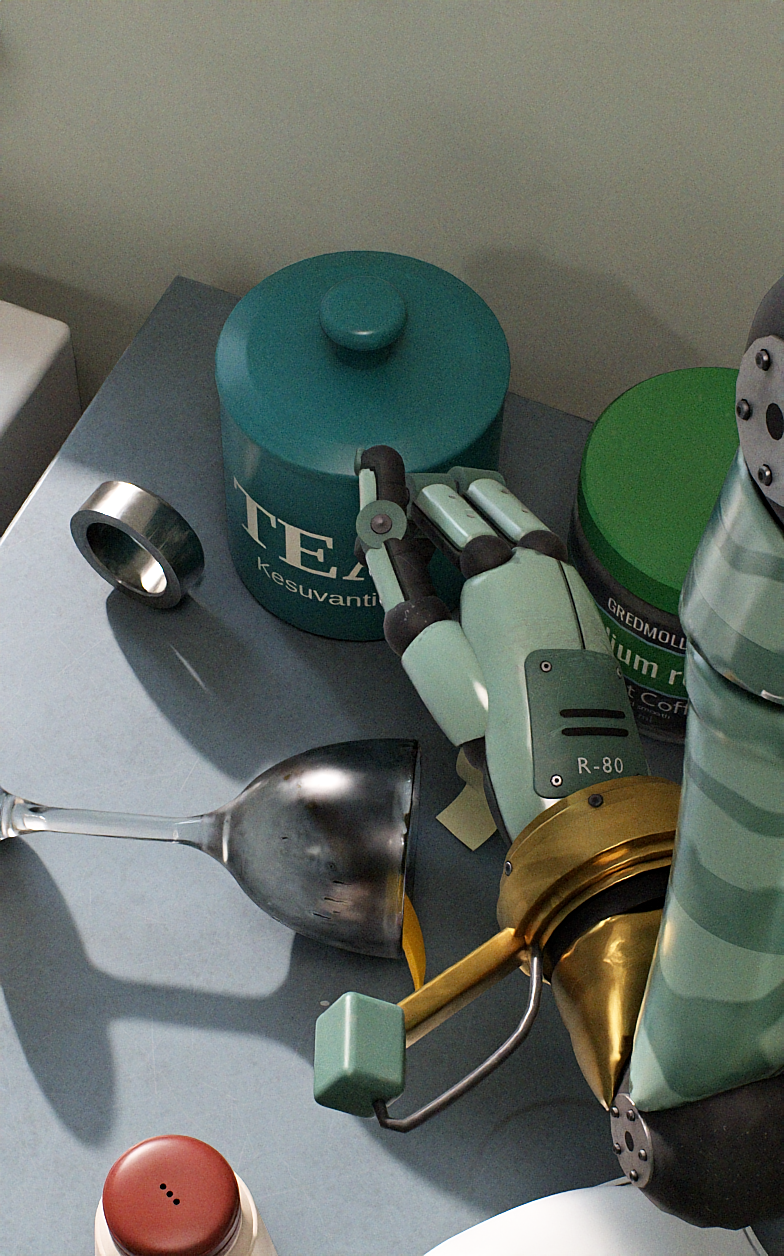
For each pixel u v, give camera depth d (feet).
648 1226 2.200
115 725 2.695
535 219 2.798
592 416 3.058
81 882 2.580
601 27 2.500
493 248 2.874
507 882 1.901
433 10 2.587
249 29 2.739
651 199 2.684
